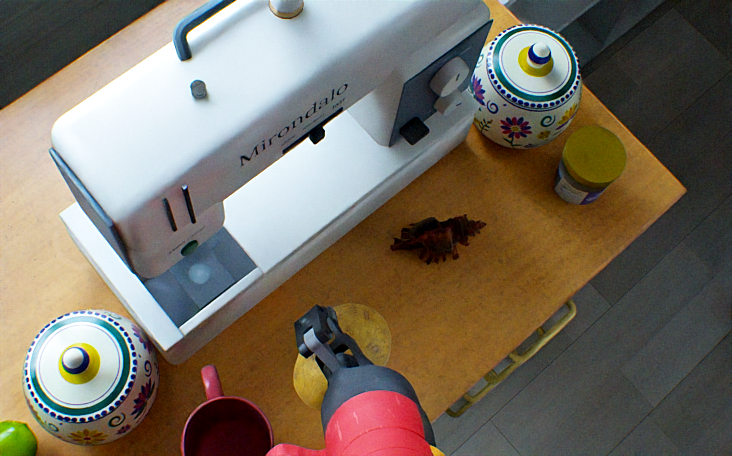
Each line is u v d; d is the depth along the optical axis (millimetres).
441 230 924
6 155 957
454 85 816
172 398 885
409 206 974
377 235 960
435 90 810
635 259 1777
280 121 682
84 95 988
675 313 1746
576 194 957
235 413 870
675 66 1940
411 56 767
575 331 1717
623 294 1750
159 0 1323
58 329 796
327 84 692
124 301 846
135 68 675
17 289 908
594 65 1923
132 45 1014
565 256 969
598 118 1030
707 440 1665
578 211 988
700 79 1934
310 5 702
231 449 869
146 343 836
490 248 965
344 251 951
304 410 891
